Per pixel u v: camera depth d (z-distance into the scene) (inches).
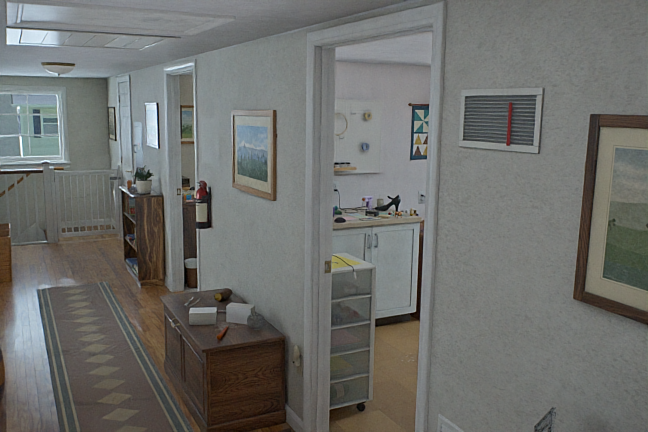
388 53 169.03
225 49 158.50
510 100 70.23
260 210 143.54
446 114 80.76
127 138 298.43
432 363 87.09
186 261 237.54
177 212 226.17
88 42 146.66
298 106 121.30
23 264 266.59
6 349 173.76
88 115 344.98
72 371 159.92
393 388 153.40
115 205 320.53
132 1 90.16
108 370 160.94
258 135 140.02
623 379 59.33
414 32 87.76
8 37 135.78
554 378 67.13
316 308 121.96
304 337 124.37
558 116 64.35
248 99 145.88
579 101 61.85
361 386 154.26
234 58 152.81
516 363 72.20
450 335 83.03
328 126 116.76
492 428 76.66
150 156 250.98
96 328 191.15
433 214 83.69
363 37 97.99
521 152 69.36
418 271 202.20
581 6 60.85
